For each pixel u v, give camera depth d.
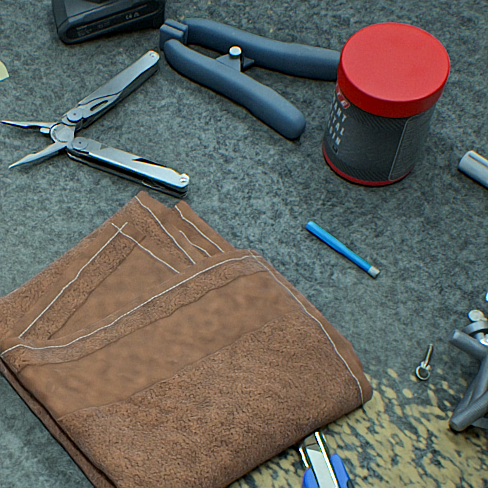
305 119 0.900
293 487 0.748
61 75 0.935
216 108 0.910
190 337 0.770
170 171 0.862
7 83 0.934
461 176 0.865
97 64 0.939
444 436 0.761
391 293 0.817
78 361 0.765
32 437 0.770
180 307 0.783
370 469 0.752
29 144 0.902
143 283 0.808
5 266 0.846
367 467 0.753
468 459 0.752
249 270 0.800
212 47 0.936
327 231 0.846
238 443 0.727
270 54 0.910
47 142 0.902
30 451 0.765
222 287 0.788
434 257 0.830
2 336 0.786
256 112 0.895
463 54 0.924
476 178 0.855
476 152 0.875
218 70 0.899
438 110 0.897
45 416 0.761
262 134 0.894
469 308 0.808
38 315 0.795
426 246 0.835
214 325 0.774
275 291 0.790
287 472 0.754
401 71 0.792
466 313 0.806
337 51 0.904
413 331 0.801
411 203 0.855
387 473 0.750
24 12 0.973
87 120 0.902
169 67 0.934
